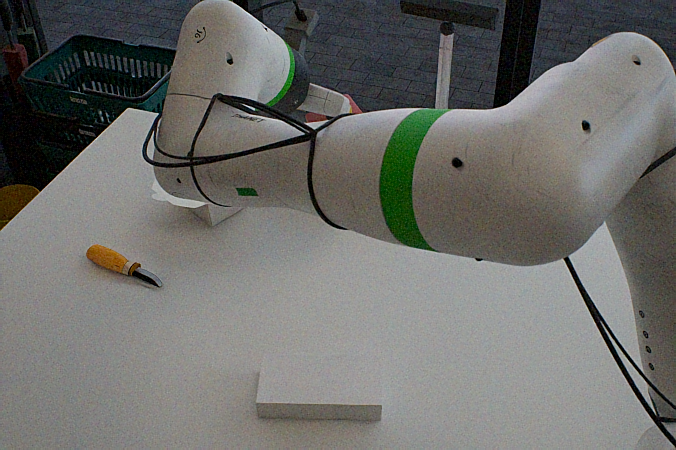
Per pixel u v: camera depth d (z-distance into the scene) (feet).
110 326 4.141
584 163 1.858
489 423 3.633
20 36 7.854
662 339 2.551
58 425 3.661
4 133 8.148
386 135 2.130
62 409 3.731
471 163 1.913
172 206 4.913
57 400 3.773
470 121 2.001
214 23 2.827
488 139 1.914
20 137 8.144
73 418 3.691
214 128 2.701
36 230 4.757
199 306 4.244
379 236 2.241
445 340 4.029
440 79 4.577
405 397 3.757
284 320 4.156
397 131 2.117
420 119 2.111
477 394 3.763
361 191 2.158
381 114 2.237
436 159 1.986
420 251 4.553
